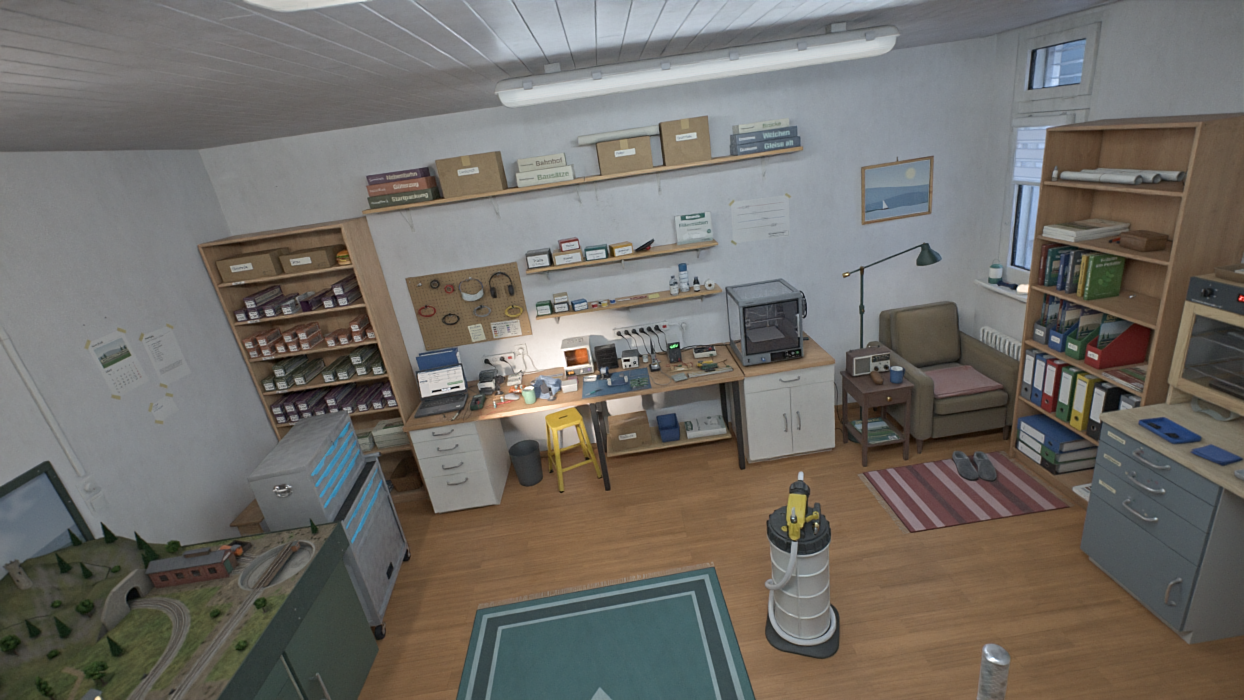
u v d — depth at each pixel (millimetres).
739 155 3517
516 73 2219
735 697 2338
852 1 1731
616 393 3587
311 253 3443
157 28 1020
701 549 3196
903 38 2983
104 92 1485
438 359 3875
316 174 3583
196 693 1746
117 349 2724
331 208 3661
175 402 3021
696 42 2094
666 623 2740
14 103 1462
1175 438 2233
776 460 3925
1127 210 2846
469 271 3848
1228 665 2192
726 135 3681
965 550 2922
